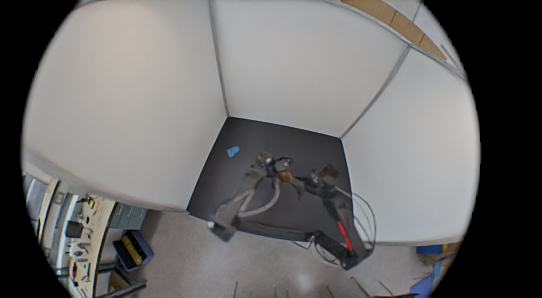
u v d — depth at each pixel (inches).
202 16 15.93
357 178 30.17
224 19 18.92
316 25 16.33
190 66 19.70
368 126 28.08
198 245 46.79
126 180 11.94
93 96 5.92
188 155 27.11
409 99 13.16
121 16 4.30
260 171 17.20
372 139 26.10
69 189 15.74
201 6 14.03
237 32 21.57
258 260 44.09
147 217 51.30
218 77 32.49
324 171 35.39
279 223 27.67
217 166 36.29
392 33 9.33
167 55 13.56
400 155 16.22
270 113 42.66
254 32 21.07
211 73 28.10
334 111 34.25
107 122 8.35
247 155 38.53
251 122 46.76
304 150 39.79
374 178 23.36
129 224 30.03
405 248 32.60
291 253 45.35
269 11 16.24
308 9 13.88
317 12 13.82
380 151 22.67
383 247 38.54
